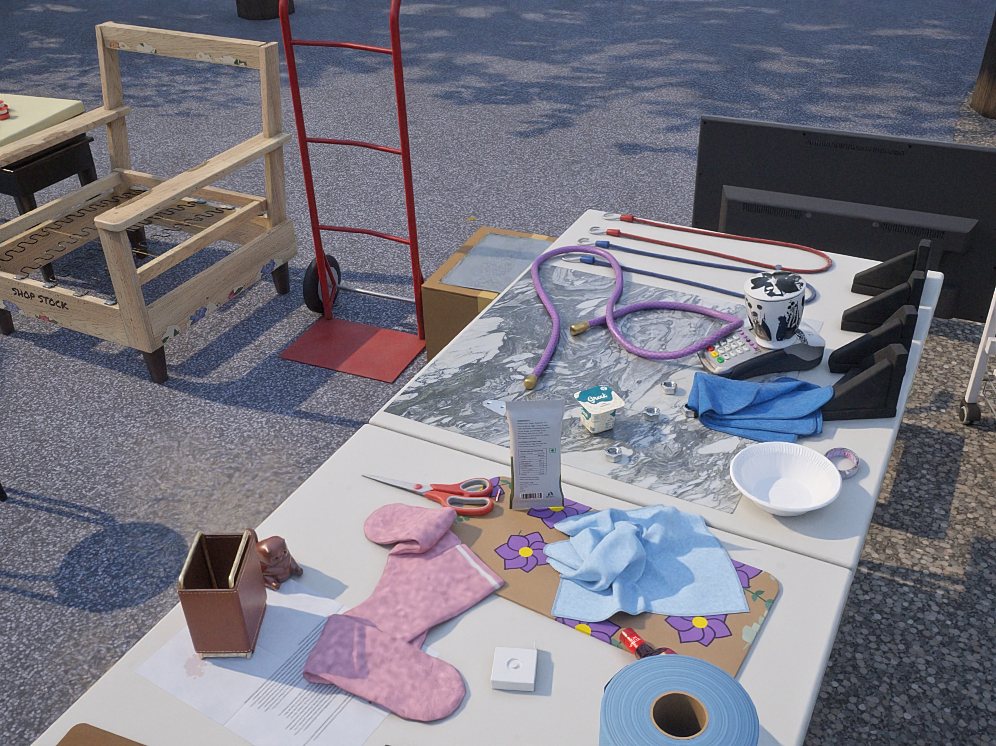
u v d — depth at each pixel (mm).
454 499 1406
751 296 1575
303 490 1447
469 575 1278
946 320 3226
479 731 1094
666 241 2095
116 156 3558
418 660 1164
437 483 1452
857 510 1378
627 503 1404
